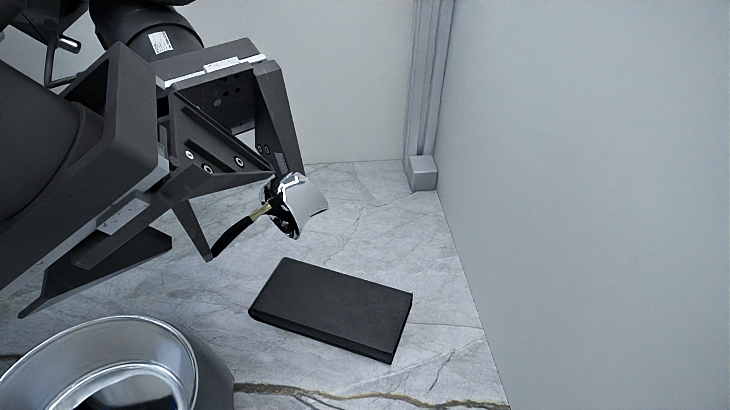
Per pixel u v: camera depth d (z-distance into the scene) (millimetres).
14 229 188
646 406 267
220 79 304
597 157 297
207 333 528
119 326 461
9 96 175
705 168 217
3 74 178
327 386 484
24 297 563
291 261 576
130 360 479
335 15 605
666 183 241
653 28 244
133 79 206
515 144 418
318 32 617
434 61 618
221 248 319
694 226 225
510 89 422
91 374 470
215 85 306
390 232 645
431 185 702
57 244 199
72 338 450
